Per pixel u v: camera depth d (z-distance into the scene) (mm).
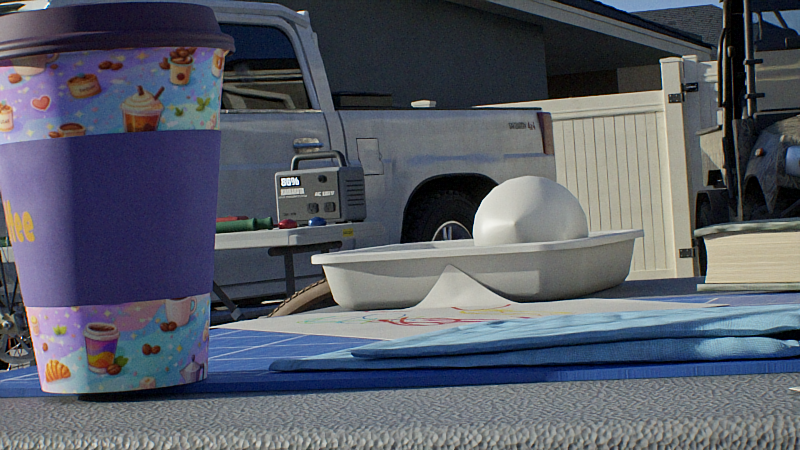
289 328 772
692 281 973
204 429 460
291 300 3061
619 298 873
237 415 486
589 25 20035
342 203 5170
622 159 12489
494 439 427
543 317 674
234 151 8676
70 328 541
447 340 598
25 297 553
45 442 474
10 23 535
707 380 488
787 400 431
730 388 466
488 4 18247
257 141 8819
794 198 8574
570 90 26239
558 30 20448
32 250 543
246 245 4829
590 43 21742
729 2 9590
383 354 553
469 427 432
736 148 8656
